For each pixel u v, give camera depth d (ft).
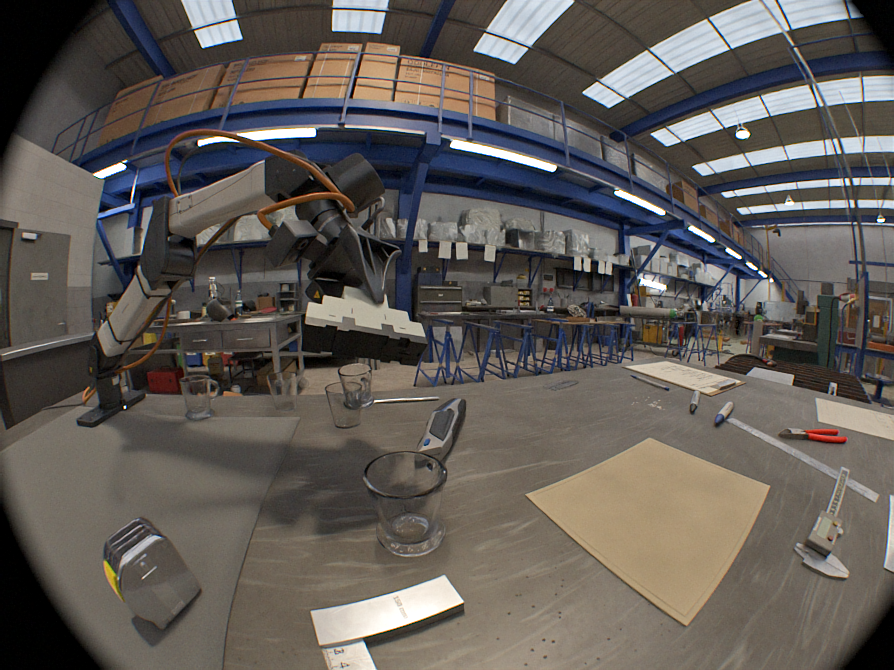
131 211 7.990
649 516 0.634
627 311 20.724
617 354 12.071
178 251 0.863
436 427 1.161
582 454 1.069
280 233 0.700
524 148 11.819
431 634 0.340
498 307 17.357
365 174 1.038
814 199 17.459
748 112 11.588
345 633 0.287
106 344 0.670
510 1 8.782
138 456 0.553
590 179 13.459
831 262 21.698
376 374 13.010
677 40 8.394
